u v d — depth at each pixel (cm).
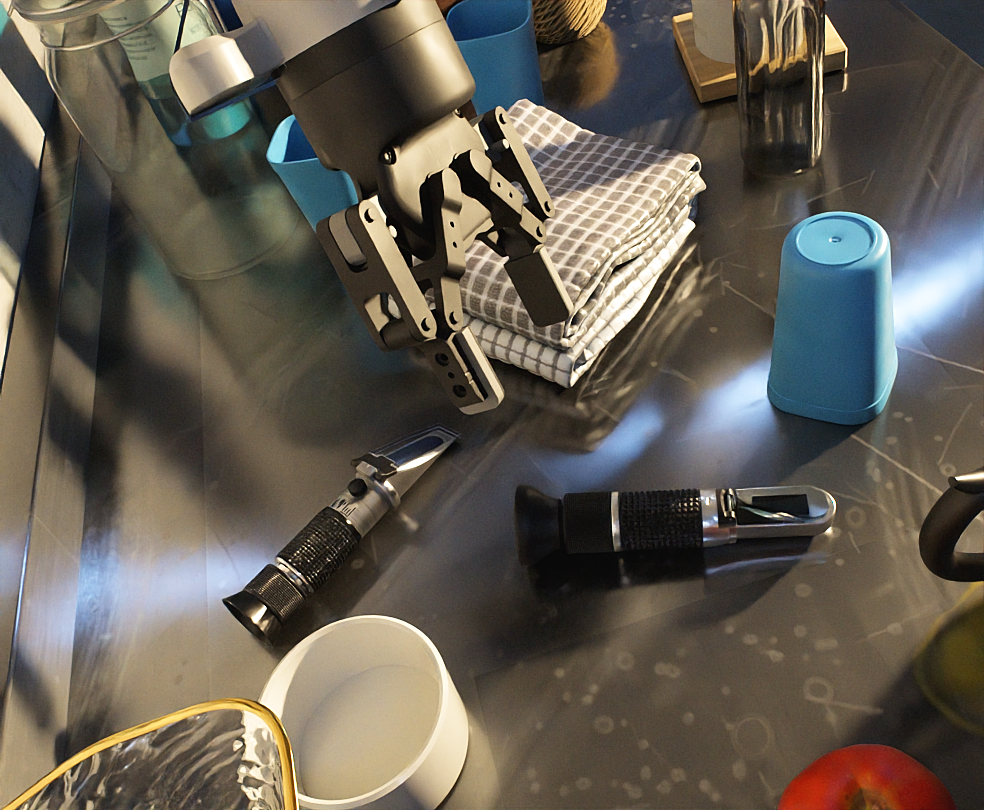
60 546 56.9
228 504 58.8
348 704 47.5
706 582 48.1
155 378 68.1
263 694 44.2
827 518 46.8
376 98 38.3
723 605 47.1
